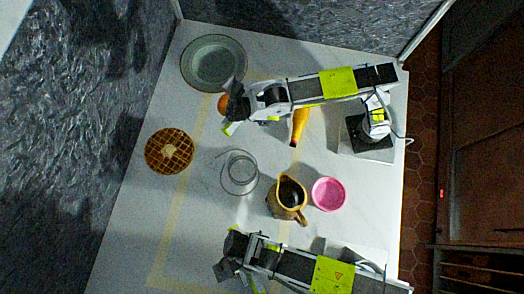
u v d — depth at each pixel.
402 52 1.148
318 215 0.998
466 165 1.704
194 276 0.934
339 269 0.550
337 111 1.114
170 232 0.973
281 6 1.053
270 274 0.606
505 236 1.336
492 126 1.529
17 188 0.589
